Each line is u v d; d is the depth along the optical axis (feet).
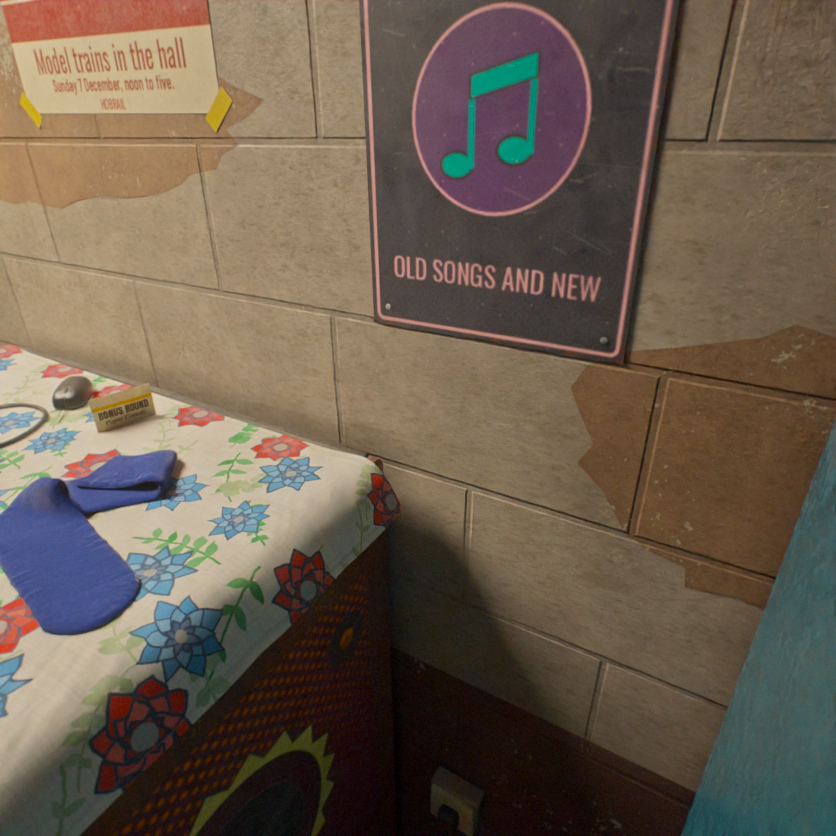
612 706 2.496
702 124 1.504
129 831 1.634
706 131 1.506
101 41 2.462
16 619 1.642
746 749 1.555
